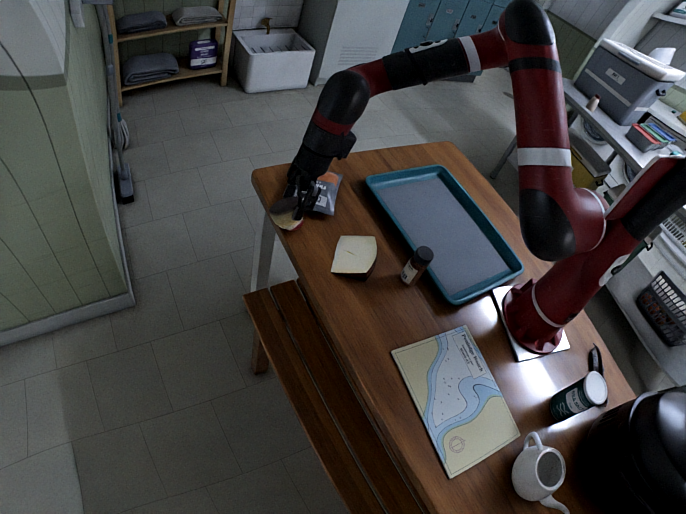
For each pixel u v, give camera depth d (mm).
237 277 1663
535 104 563
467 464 672
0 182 732
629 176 2929
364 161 1140
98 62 1552
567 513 565
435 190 1134
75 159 822
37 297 1102
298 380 1007
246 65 2355
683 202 506
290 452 1287
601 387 692
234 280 1651
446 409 738
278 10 2487
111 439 1119
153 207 1769
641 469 554
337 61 2619
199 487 1121
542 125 565
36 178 783
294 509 1158
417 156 1224
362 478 883
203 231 1759
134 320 1423
